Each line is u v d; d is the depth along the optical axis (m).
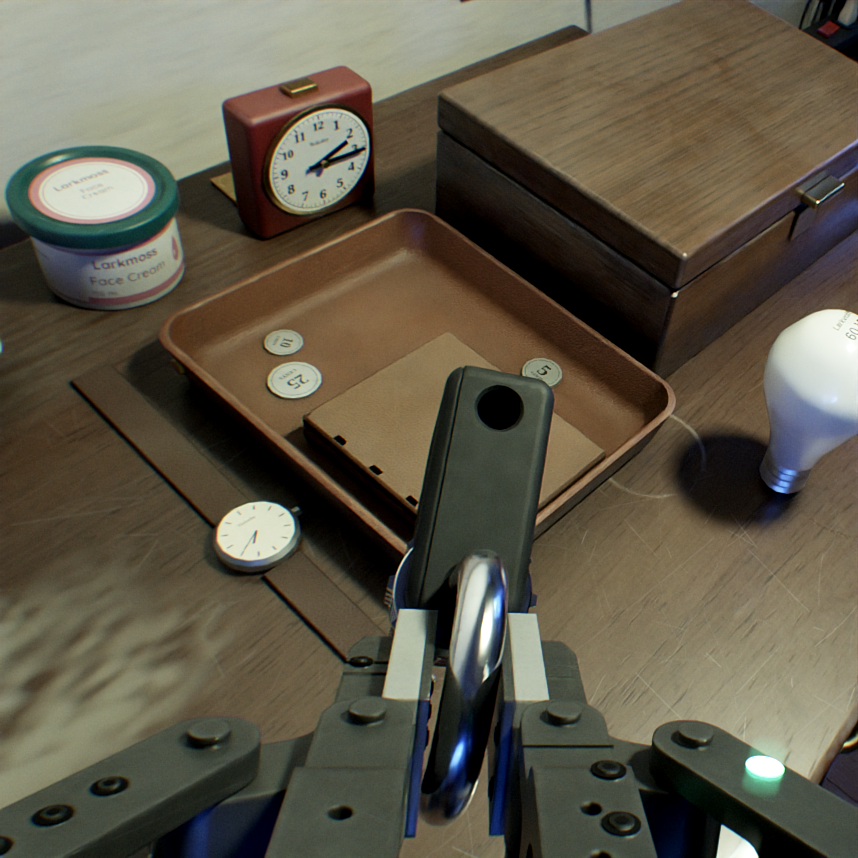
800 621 0.450
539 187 0.494
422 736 0.140
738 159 0.527
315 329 0.495
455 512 0.200
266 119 0.486
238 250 0.525
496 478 0.205
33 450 0.417
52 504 0.403
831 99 0.597
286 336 0.486
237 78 0.580
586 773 0.115
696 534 0.470
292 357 0.480
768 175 0.523
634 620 0.430
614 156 0.501
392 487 0.423
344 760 0.120
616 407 0.507
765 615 0.448
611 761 0.118
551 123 0.507
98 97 0.514
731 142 0.536
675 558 0.458
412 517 0.422
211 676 0.371
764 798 0.124
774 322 0.590
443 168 0.533
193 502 0.415
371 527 0.400
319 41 0.615
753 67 0.601
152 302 0.487
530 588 0.210
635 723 0.399
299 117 0.498
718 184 0.506
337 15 0.615
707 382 0.542
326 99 0.508
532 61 0.545
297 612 0.396
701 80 0.575
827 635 0.449
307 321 0.498
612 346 0.501
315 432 0.437
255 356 0.475
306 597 0.399
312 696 0.375
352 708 0.129
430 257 0.546
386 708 0.130
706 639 0.433
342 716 0.130
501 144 0.495
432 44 0.701
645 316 0.496
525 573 0.202
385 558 0.422
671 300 0.480
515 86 0.523
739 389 0.544
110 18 0.496
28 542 0.390
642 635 0.426
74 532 0.397
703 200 0.493
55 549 0.390
